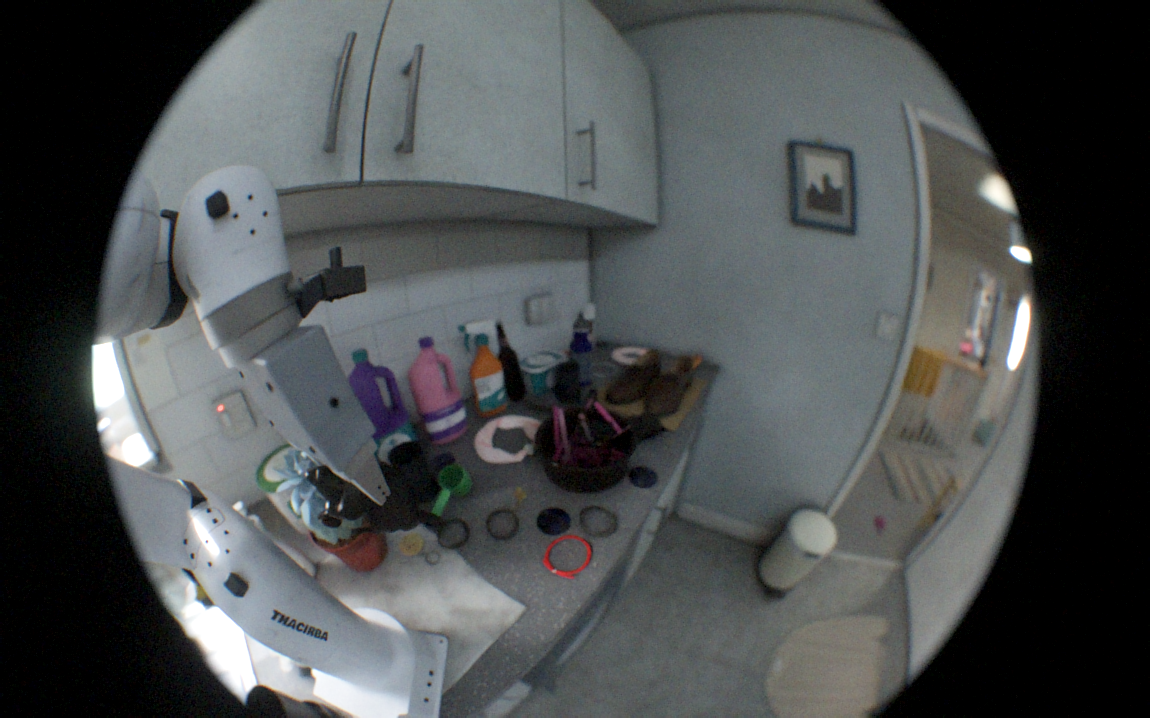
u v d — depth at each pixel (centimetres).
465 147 31.5
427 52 19.9
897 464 110.6
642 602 87.4
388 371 47.4
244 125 7.8
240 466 28.7
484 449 57.3
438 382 55.7
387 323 57.1
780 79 44.6
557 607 27.1
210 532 5.0
